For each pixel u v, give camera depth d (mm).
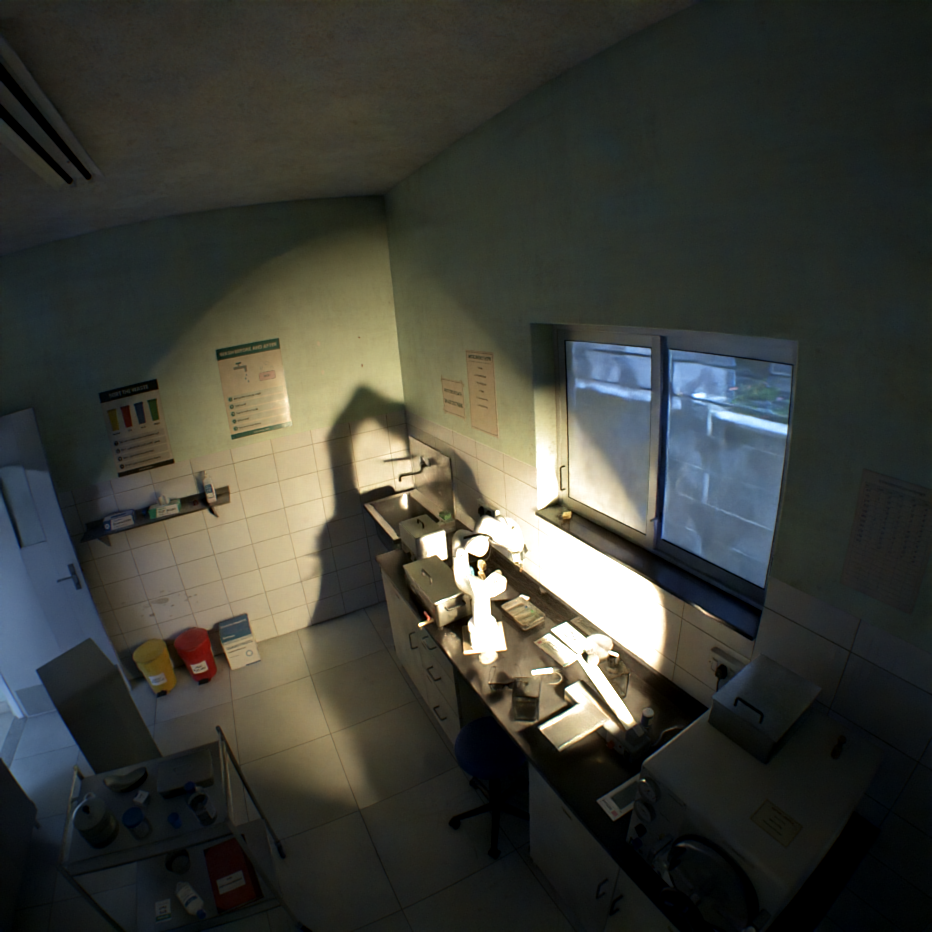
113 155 1441
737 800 870
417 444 3591
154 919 1290
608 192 1456
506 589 2504
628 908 1150
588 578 2053
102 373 2592
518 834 2009
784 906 769
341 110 1626
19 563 2395
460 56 1302
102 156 1411
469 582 2043
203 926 1307
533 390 2135
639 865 1086
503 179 1946
